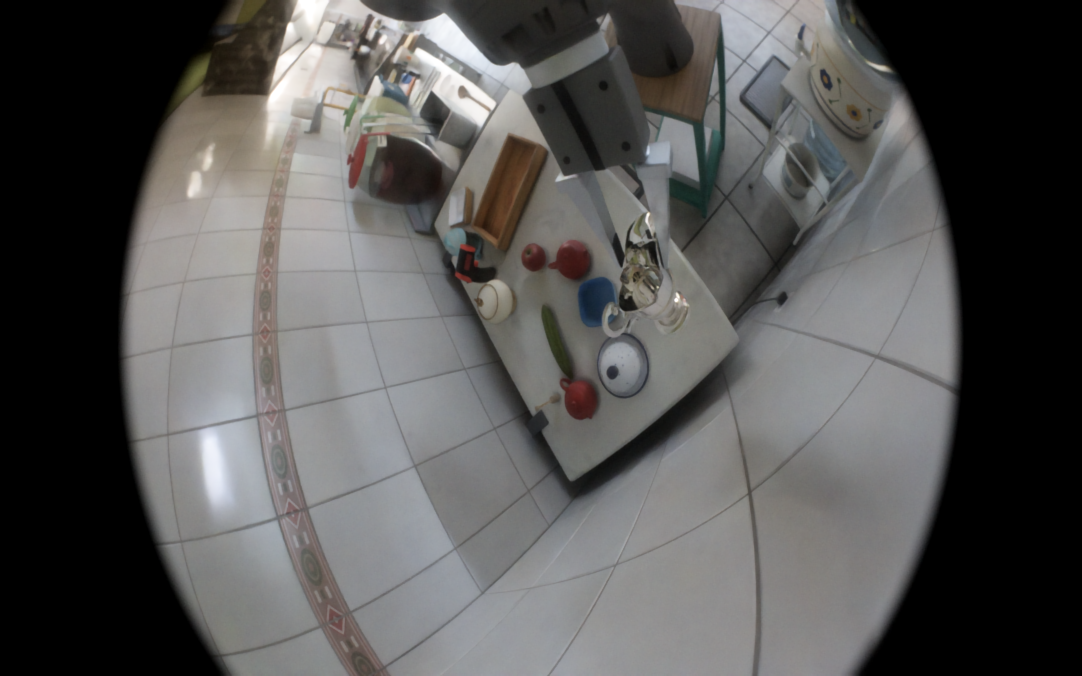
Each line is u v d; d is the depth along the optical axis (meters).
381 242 0.933
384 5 0.084
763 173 0.836
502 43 0.106
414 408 0.683
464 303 1.090
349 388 0.570
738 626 0.090
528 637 0.246
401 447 0.595
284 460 0.356
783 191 0.788
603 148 0.170
